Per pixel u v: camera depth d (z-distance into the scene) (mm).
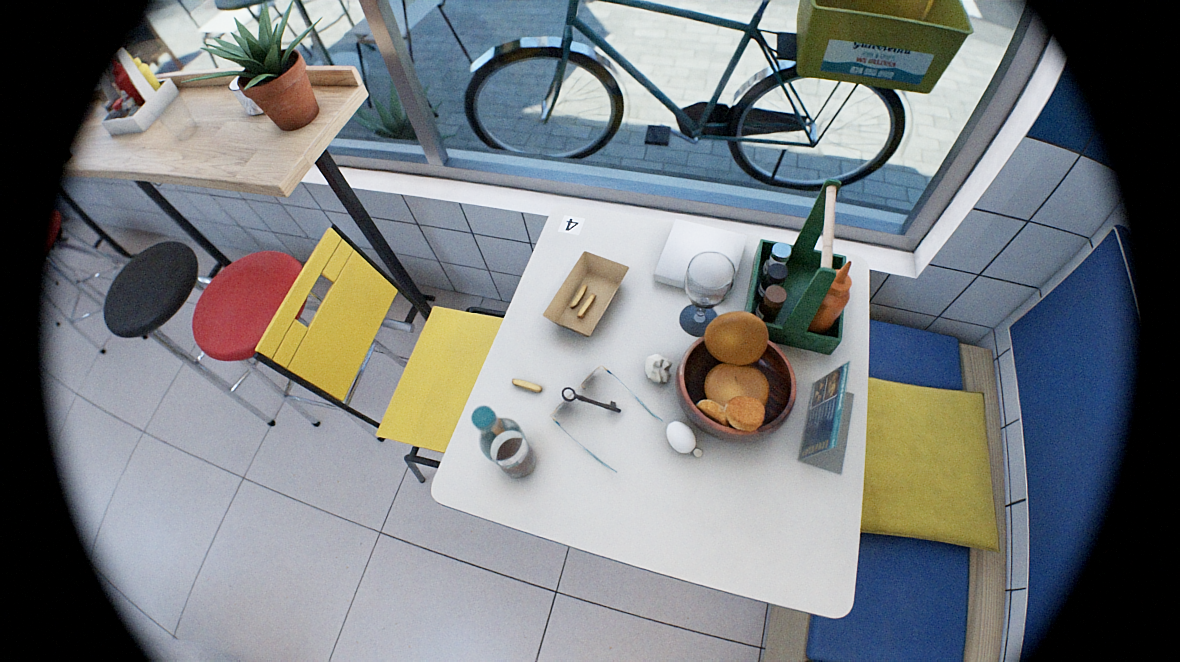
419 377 1240
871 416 1051
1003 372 1144
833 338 824
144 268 1237
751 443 800
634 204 1347
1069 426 803
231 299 1143
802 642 919
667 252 979
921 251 1151
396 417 1188
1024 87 756
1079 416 779
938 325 1288
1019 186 848
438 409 1193
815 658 867
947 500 937
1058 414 844
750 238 1015
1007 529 987
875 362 1161
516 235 1480
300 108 979
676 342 905
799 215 1222
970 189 945
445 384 1226
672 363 884
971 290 1133
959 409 1041
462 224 1507
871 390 1085
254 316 1111
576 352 911
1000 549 962
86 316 1744
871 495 965
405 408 1199
